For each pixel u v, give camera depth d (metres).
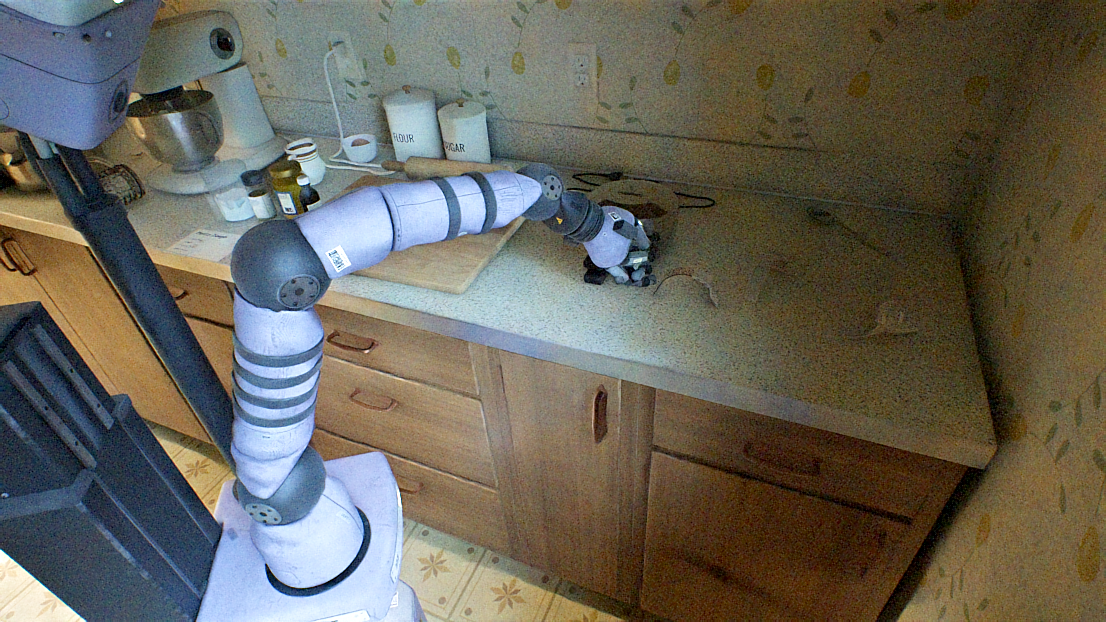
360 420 1.352
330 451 1.515
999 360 0.826
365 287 1.060
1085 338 0.616
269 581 0.891
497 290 1.031
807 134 1.186
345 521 0.884
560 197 0.771
